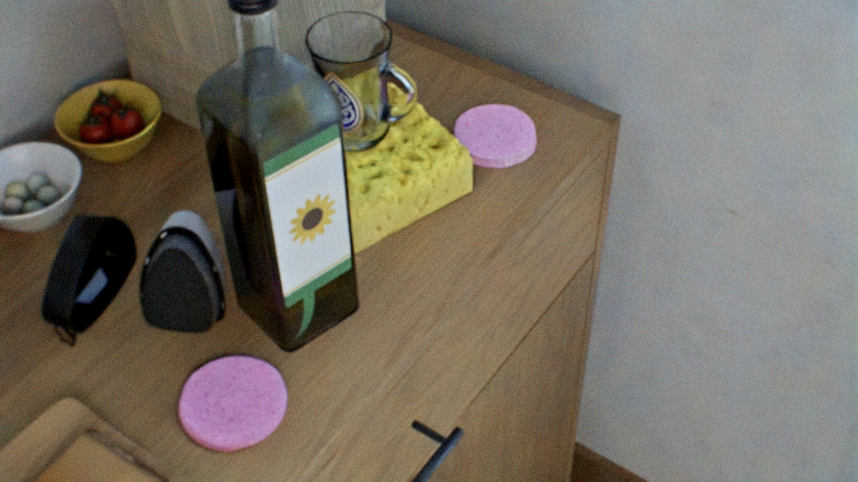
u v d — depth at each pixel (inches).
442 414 38.51
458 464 42.29
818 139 42.99
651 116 47.23
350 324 34.62
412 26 52.51
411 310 35.01
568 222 41.52
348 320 34.73
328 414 32.27
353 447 33.15
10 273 36.15
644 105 47.09
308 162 29.28
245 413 31.83
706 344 53.94
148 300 33.24
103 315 34.90
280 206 29.48
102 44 42.45
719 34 42.74
